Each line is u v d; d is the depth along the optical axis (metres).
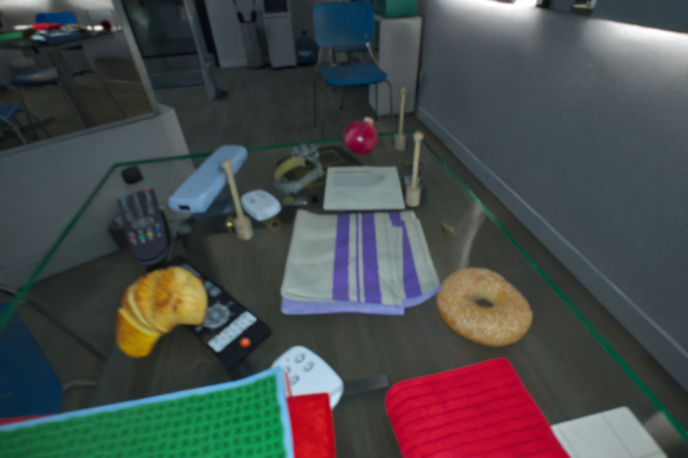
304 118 2.794
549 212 1.446
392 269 0.379
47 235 1.371
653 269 1.036
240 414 0.260
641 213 1.049
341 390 0.276
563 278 1.334
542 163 1.445
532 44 1.398
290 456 0.236
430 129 2.502
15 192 1.239
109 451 0.242
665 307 1.015
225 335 0.310
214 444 0.244
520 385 0.250
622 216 1.114
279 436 0.245
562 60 1.260
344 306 0.341
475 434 0.220
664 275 1.005
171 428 0.254
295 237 0.414
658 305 1.036
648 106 0.981
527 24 1.408
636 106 1.015
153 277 0.313
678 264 0.962
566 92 1.265
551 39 1.296
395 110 2.720
